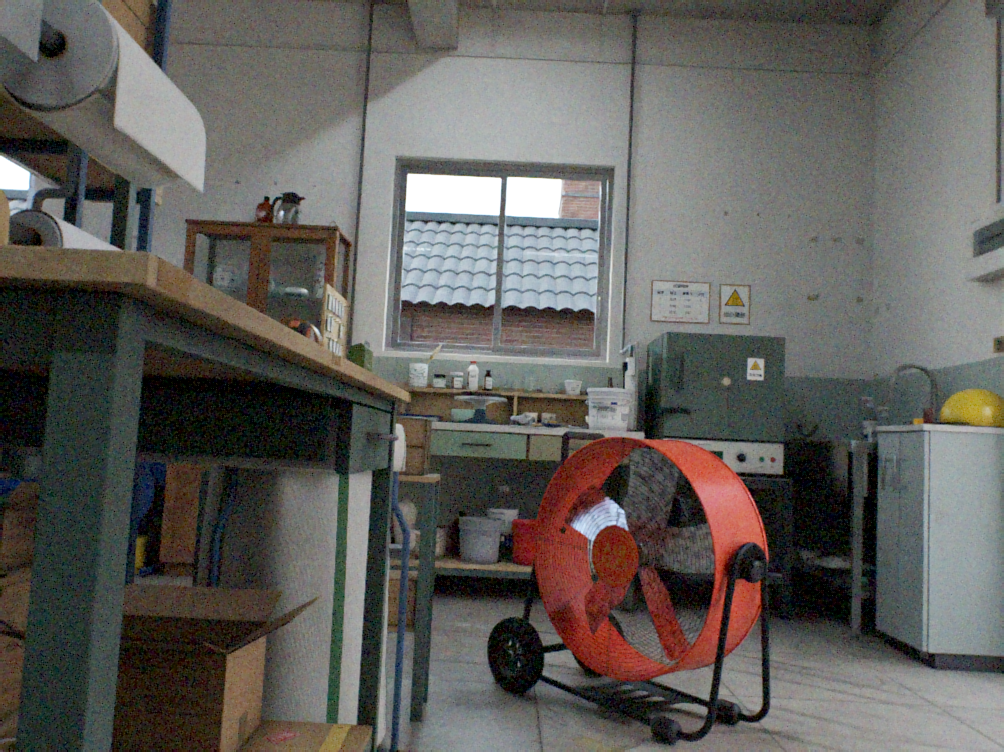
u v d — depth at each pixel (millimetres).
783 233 4574
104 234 4592
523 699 2397
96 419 447
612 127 4627
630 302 4548
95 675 444
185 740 1276
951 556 3009
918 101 4127
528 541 3862
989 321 3421
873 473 3478
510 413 4474
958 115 3743
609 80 4648
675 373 3947
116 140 1287
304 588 1730
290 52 4670
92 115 1201
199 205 4602
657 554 2331
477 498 4467
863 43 4659
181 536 4097
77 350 450
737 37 4665
